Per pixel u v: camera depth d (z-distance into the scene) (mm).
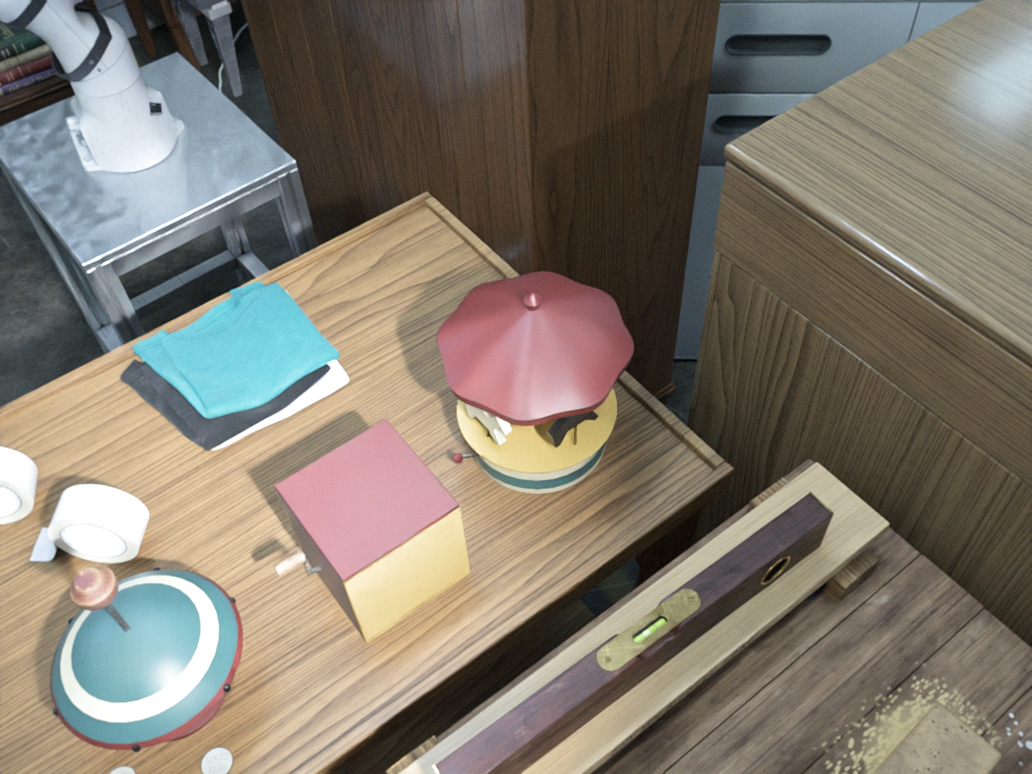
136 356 1258
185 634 878
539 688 827
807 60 1600
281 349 1206
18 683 988
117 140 1653
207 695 871
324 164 2051
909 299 894
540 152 1331
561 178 1393
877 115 1015
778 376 1119
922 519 1038
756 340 1119
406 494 950
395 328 1272
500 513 1092
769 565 840
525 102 1262
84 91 1587
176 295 2232
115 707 849
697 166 1589
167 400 1182
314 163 2102
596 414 1051
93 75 1561
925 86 1043
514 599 1026
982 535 974
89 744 947
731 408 1236
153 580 926
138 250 1602
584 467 1095
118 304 1647
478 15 1250
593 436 1079
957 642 895
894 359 949
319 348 1210
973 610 913
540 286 1029
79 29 1500
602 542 1064
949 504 991
